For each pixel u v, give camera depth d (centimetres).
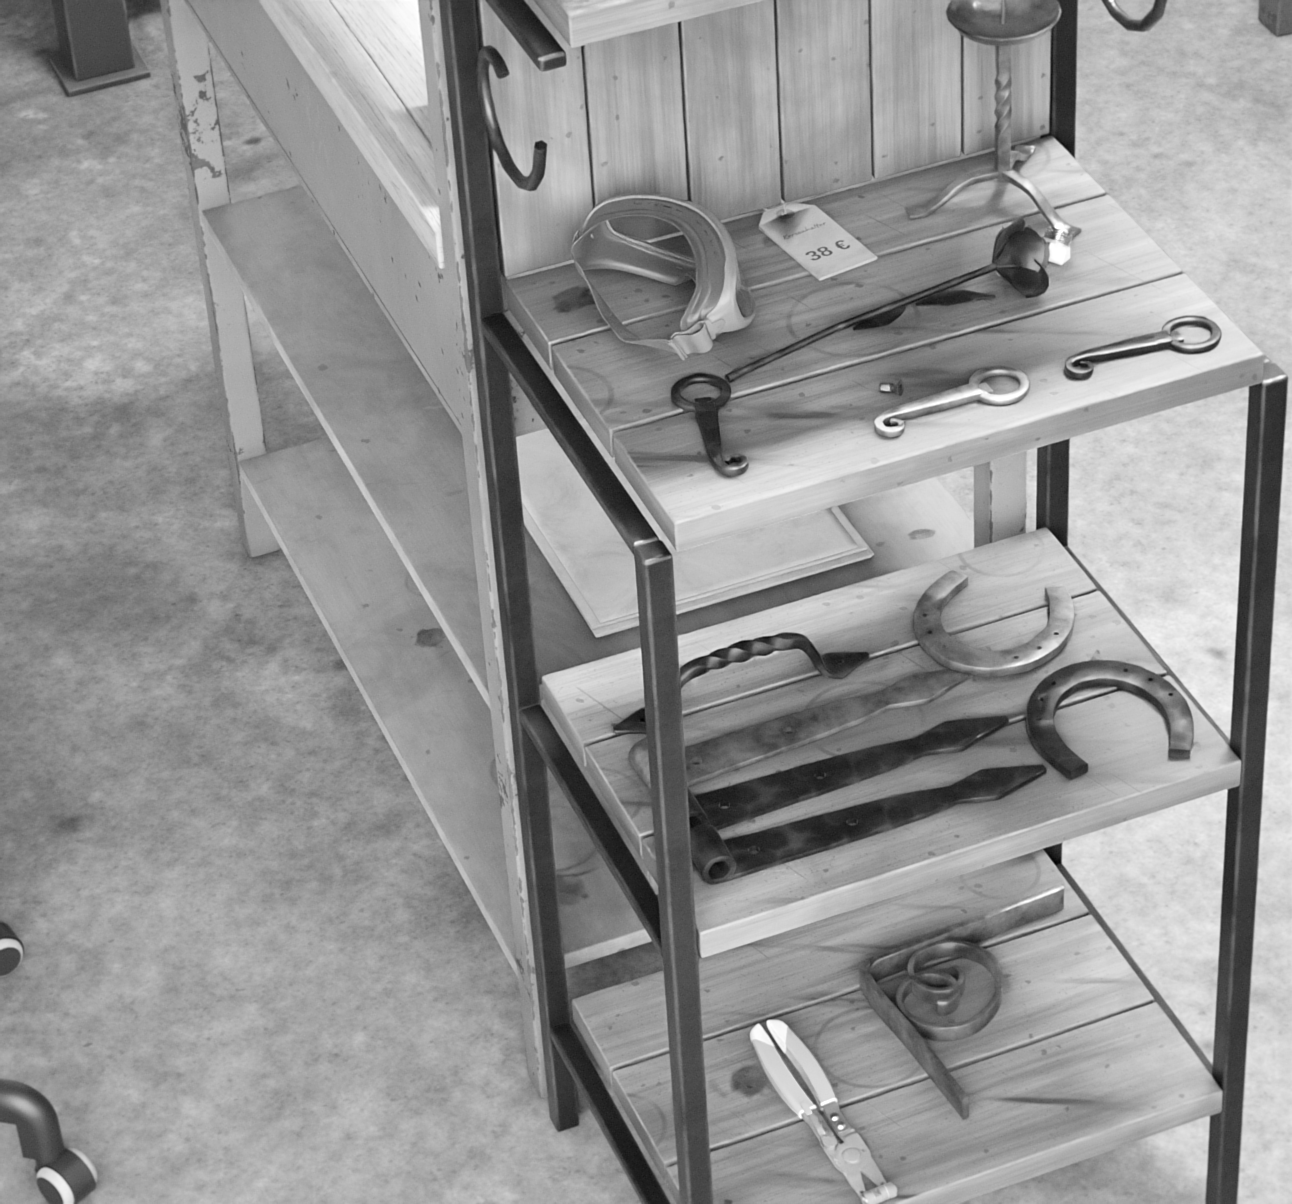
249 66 335.3
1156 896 353.7
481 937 354.3
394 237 300.7
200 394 427.6
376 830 367.1
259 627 393.3
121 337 437.7
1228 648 382.0
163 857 365.6
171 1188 331.1
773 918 279.7
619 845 290.0
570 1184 328.9
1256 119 462.2
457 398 295.5
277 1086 340.3
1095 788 288.0
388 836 366.3
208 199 375.5
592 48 270.7
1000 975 320.8
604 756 294.1
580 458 265.6
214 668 388.3
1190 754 289.8
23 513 411.4
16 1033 347.5
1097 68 473.8
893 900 331.9
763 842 284.4
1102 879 356.0
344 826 367.8
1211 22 481.3
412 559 328.6
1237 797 292.6
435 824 349.2
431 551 329.3
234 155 468.5
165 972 352.9
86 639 393.3
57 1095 340.9
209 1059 343.5
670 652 261.1
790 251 279.6
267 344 434.9
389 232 301.9
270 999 349.2
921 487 332.9
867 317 269.8
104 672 388.8
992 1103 311.9
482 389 285.0
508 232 277.0
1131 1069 314.1
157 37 493.0
